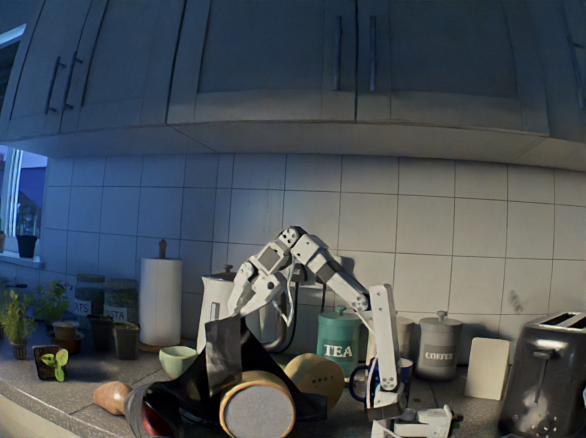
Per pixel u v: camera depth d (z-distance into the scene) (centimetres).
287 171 111.7
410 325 89.1
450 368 86.7
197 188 116.8
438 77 74.6
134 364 86.9
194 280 115.6
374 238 106.1
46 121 93.6
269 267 58.6
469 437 56.3
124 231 121.2
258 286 60.7
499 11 72.1
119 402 55.8
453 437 57.1
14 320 73.5
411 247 104.0
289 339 109.3
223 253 114.2
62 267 126.3
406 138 86.6
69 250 125.8
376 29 77.0
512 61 71.4
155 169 120.0
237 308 64.1
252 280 61.6
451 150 93.2
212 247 115.3
